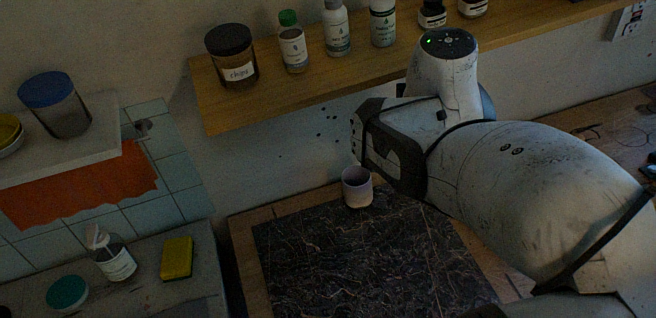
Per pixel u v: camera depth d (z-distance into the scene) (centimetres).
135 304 113.3
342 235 119.8
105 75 94.7
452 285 107.9
